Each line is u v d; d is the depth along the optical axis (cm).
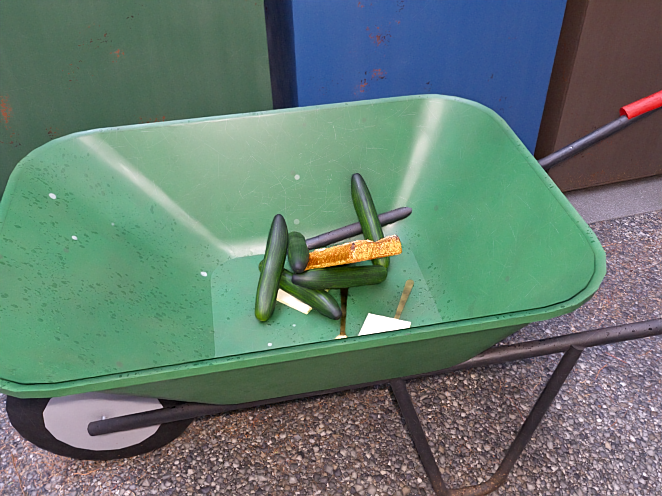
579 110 173.1
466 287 112.2
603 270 86.2
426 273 120.9
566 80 167.8
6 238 95.2
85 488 125.3
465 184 120.6
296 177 125.1
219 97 144.3
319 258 111.9
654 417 135.1
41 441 118.9
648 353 148.2
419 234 127.5
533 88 164.7
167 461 129.5
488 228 111.3
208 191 123.1
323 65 145.9
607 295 162.8
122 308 101.7
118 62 133.7
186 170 121.3
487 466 127.2
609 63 165.9
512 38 154.0
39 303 91.0
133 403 116.6
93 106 138.2
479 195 116.0
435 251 122.6
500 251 107.0
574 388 141.1
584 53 161.9
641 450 129.2
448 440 131.9
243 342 109.3
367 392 141.4
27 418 114.1
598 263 87.6
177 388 84.0
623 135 183.0
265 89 145.9
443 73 155.2
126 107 140.2
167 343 103.1
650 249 175.9
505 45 154.7
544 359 147.5
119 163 118.6
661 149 190.4
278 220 116.2
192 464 128.9
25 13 123.3
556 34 156.4
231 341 109.6
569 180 188.8
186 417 107.6
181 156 120.4
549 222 99.0
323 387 97.1
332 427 134.8
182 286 116.0
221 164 122.0
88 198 114.1
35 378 78.9
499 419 135.5
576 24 159.3
